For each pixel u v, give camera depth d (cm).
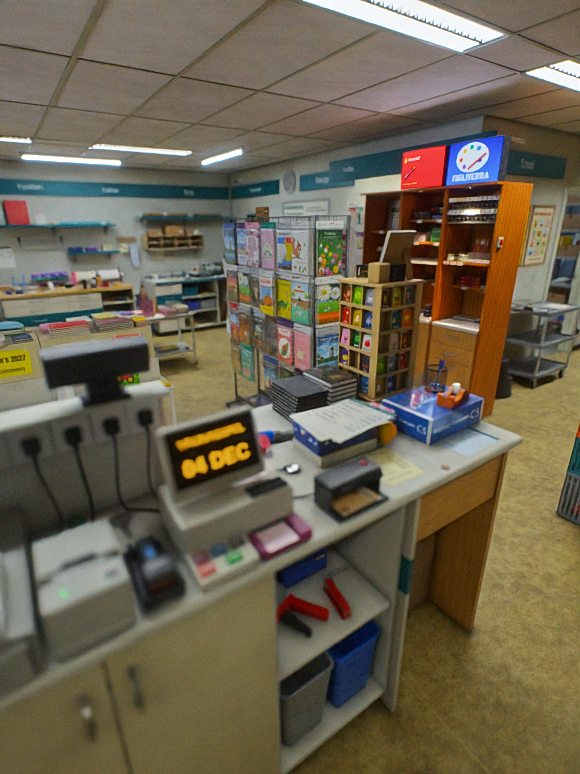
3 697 71.2
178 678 94.3
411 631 194.5
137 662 86.4
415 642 189.4
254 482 108.4
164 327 706.2
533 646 187.0
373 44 220.1
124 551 102.6
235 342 398.8
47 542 86.7
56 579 78.6
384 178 471.6
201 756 107.0
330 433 133.8
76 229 653.4
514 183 324.9
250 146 504.1
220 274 757.8
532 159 421.6
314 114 359.8
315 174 563.6
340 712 152.7
